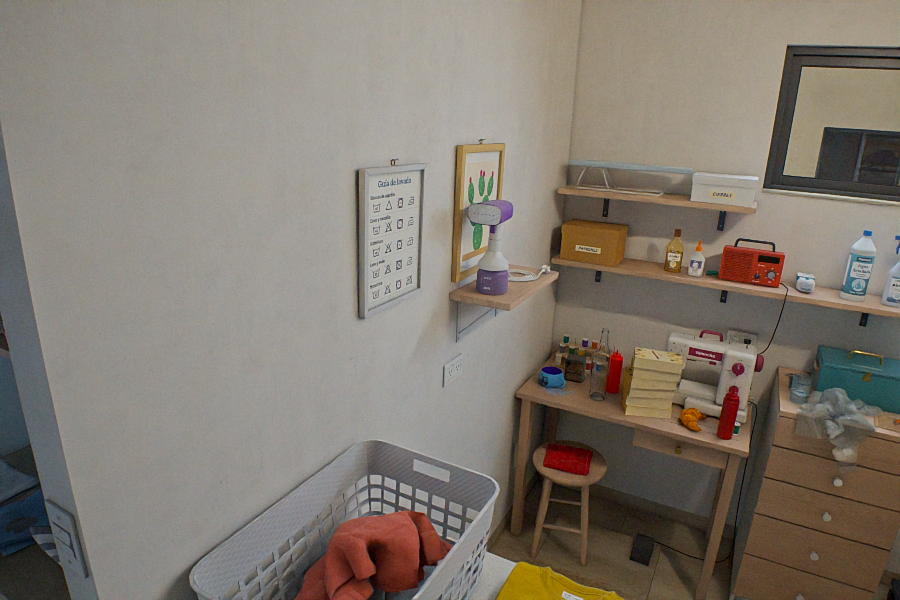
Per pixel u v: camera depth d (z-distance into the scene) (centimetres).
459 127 158.7
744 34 208.0
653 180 237.5
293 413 117.4
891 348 210.7
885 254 204.2
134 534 87.7
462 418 197.0
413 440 167.3
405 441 163.0
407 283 147.1
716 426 214.5
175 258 86.3
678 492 267.3
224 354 98.3
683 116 225.6
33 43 63.5
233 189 93.8
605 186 242.7
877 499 186.3
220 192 91.6
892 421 188.0
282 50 97.5
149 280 83.0
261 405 108.6
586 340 263.4
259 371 106.6
